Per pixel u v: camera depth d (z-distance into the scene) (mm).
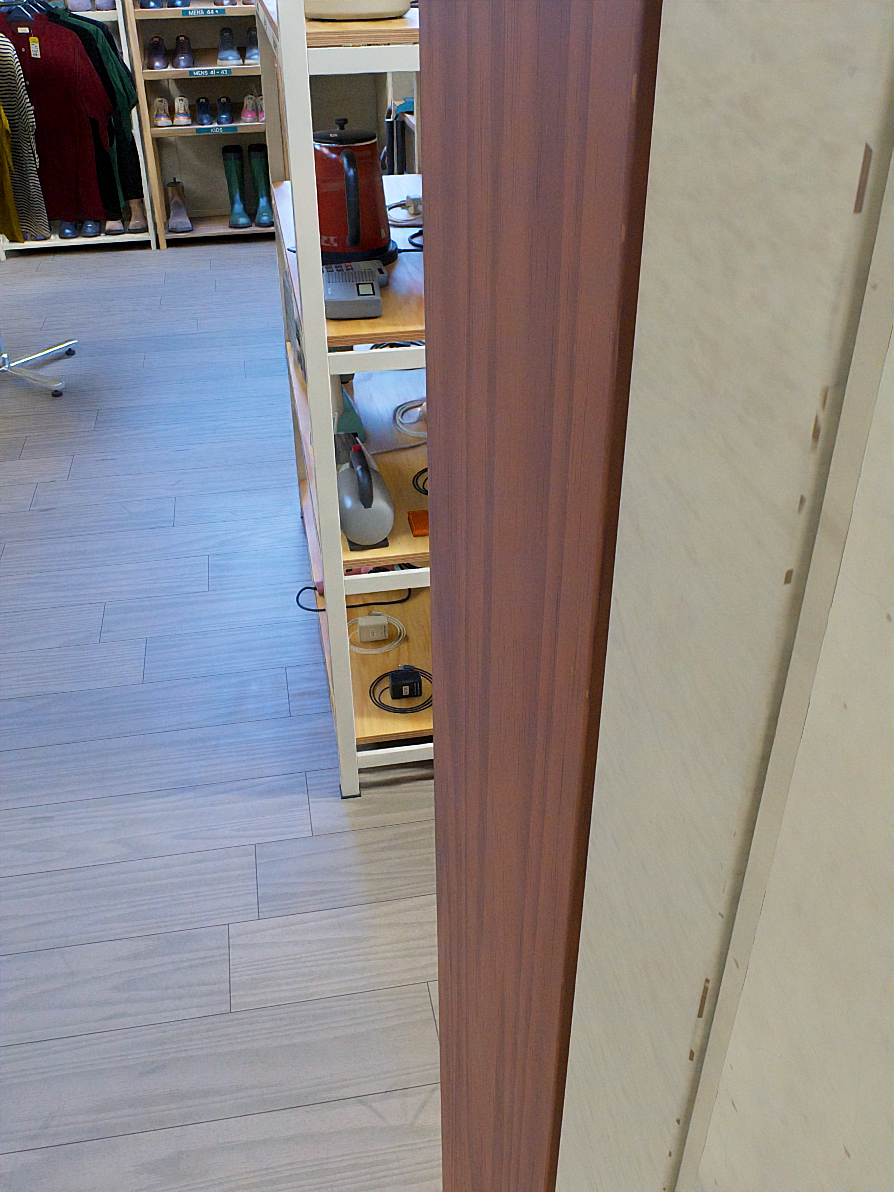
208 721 2288
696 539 207
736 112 170
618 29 223
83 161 3397
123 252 5381
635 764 261
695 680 216
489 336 383
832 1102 176
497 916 502
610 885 294
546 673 352
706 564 204
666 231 205
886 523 143
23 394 3828
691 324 198
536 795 387
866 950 160
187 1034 1652
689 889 232
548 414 314
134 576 2782
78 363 4079
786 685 180
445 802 648
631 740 262
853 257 144
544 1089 432
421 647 2303
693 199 191
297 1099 1559
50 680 2413
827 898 171
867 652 151
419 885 1902
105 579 2771
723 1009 224
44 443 3475
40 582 2762
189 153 5533
